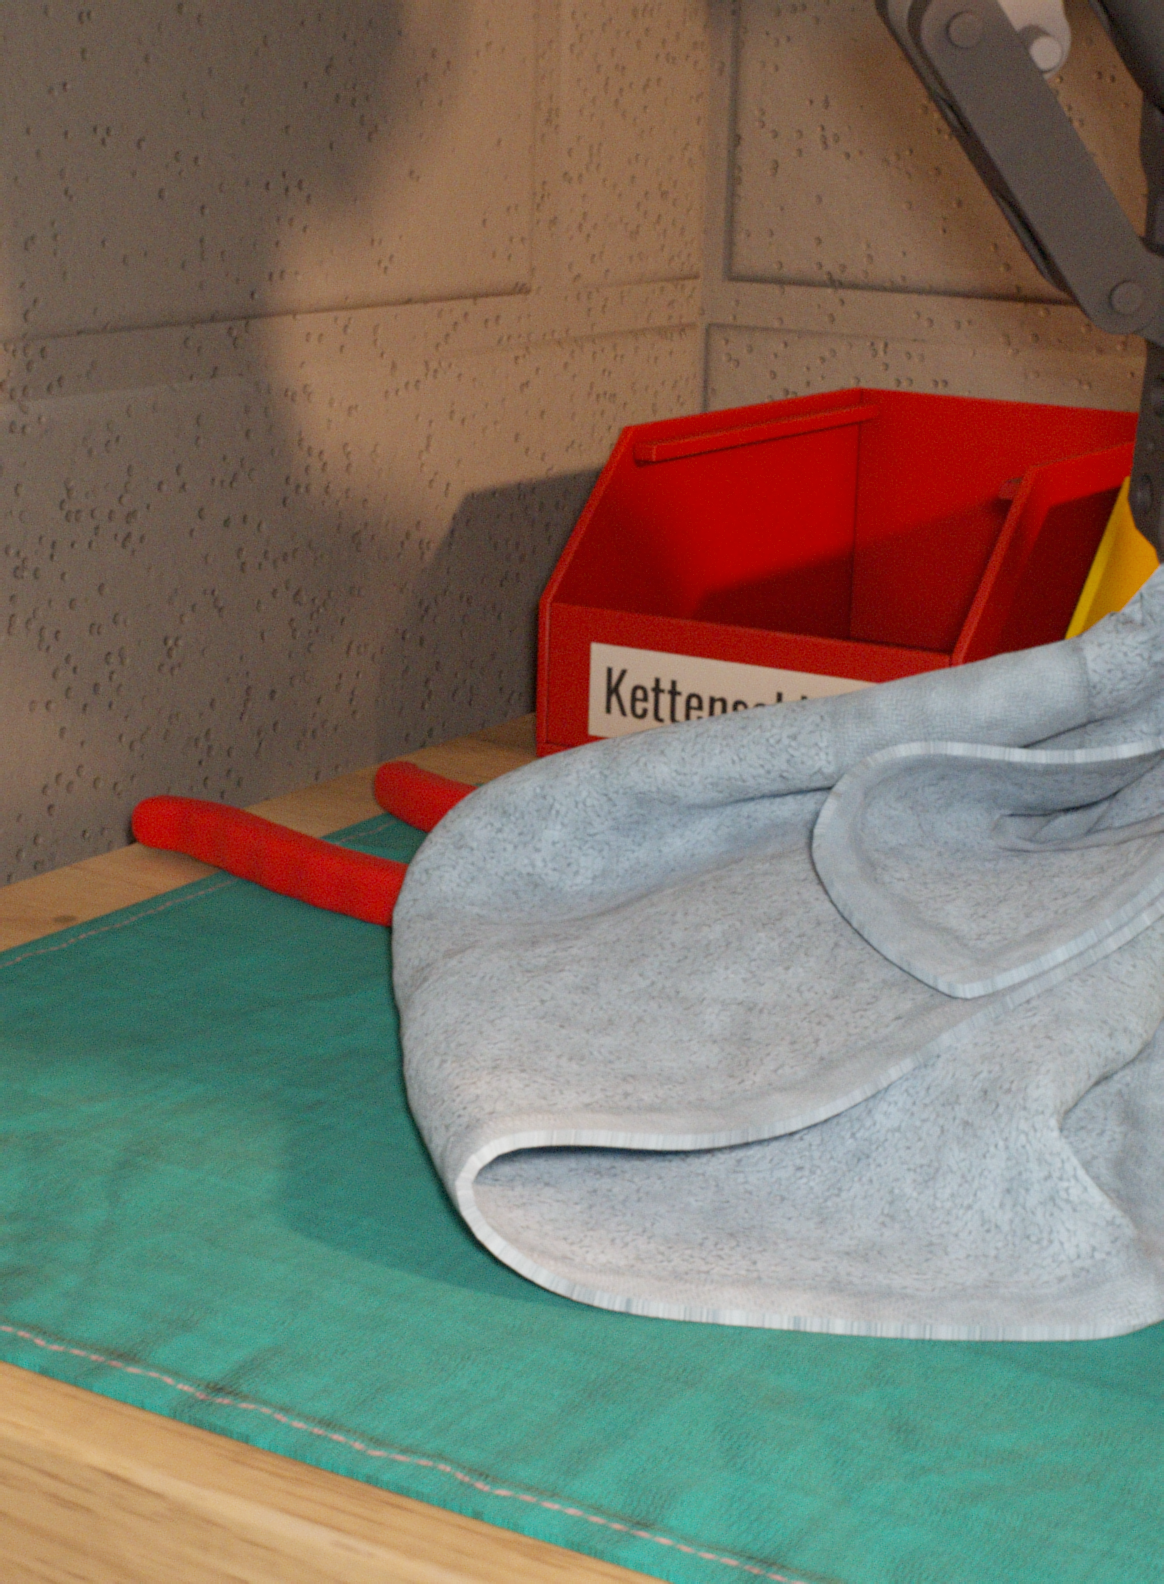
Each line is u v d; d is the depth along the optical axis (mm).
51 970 482
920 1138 377
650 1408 328
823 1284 359
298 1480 311
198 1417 322
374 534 682
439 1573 293
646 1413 327
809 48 775
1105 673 438
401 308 681
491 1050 395
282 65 622
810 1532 300
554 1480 310
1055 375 758
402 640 699
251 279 625
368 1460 313
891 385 783
